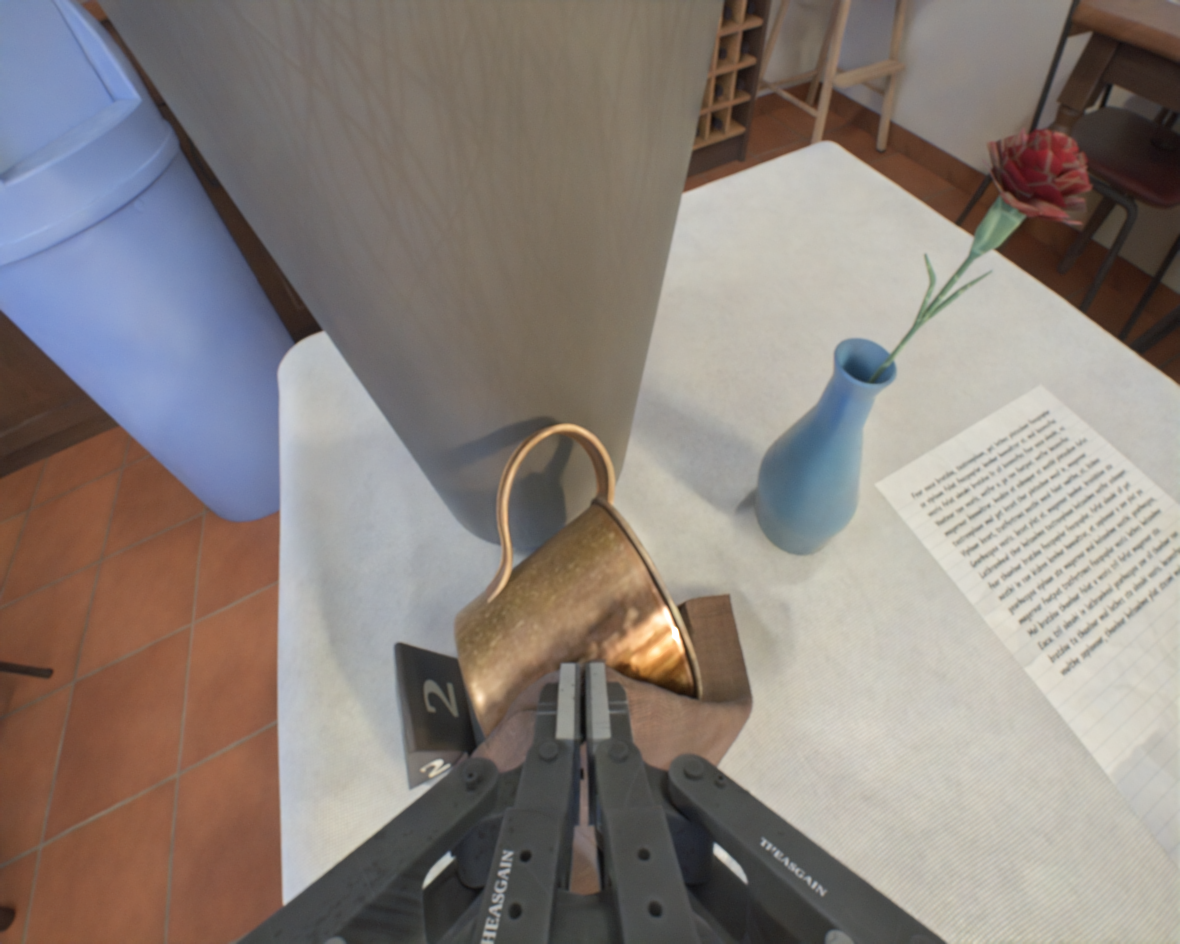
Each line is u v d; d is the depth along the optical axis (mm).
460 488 281
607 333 213
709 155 2121
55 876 904
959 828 242
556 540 230
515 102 131
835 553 329
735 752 271
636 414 411
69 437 1544
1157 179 1044
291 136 135
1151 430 360
